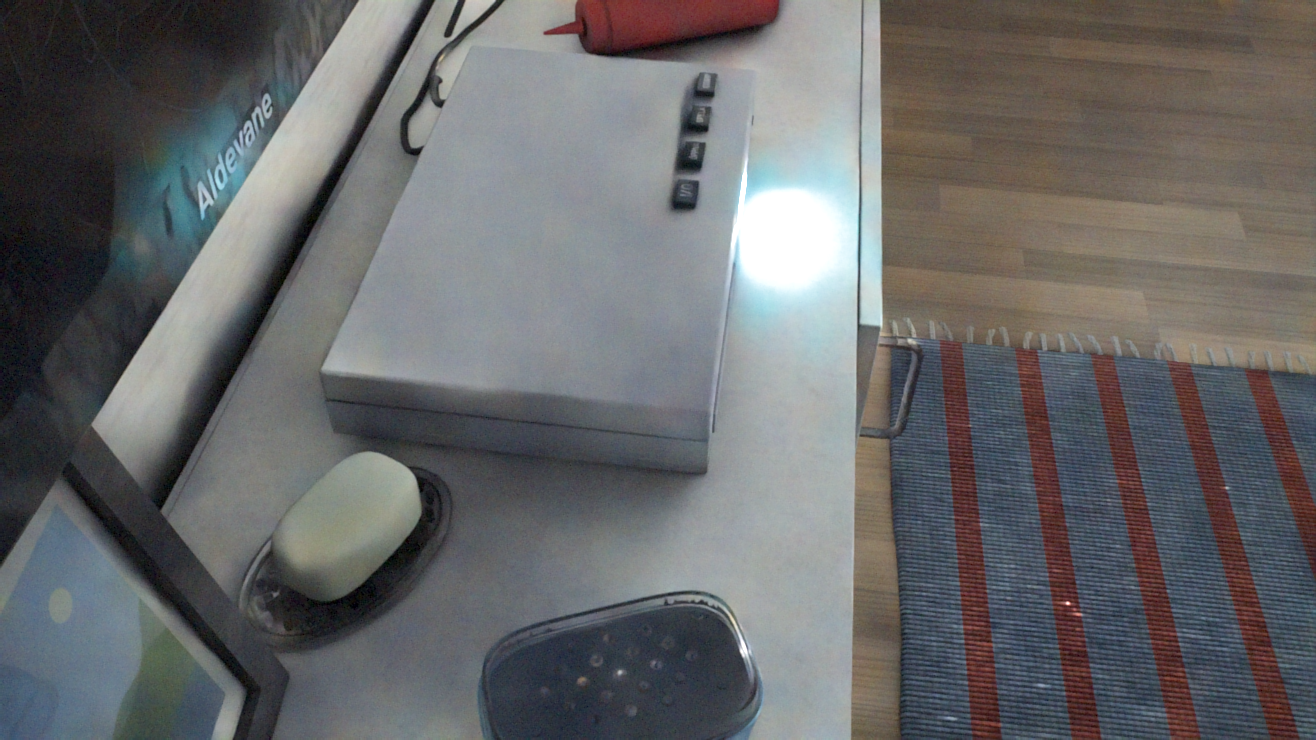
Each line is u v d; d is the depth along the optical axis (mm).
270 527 657
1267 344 1462
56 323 314
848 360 762
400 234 749
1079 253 1579
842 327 784
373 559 614
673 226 762
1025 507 1266
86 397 333
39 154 299
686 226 762
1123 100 1848
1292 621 1173
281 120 445
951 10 2037
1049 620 1166
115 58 329
